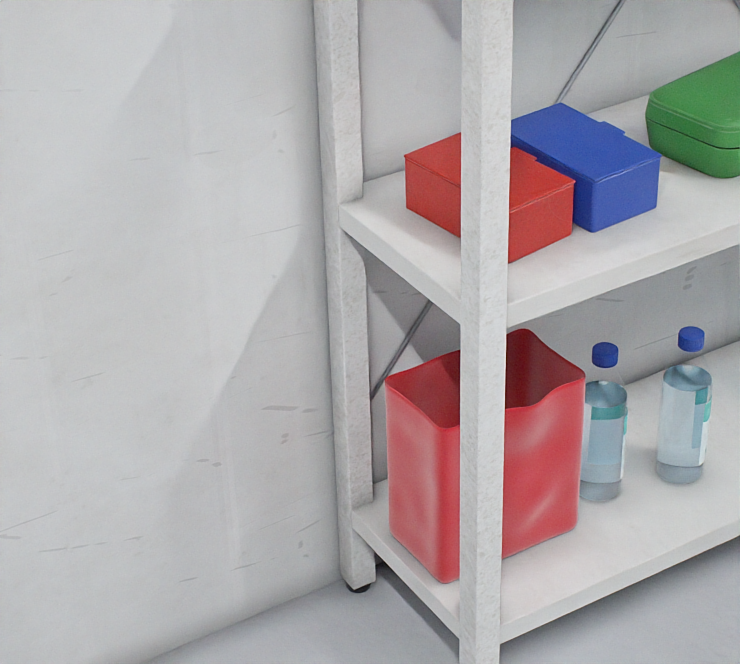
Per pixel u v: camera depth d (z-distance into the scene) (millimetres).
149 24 1765
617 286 1842
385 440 2235
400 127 2001
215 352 2017
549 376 2104
